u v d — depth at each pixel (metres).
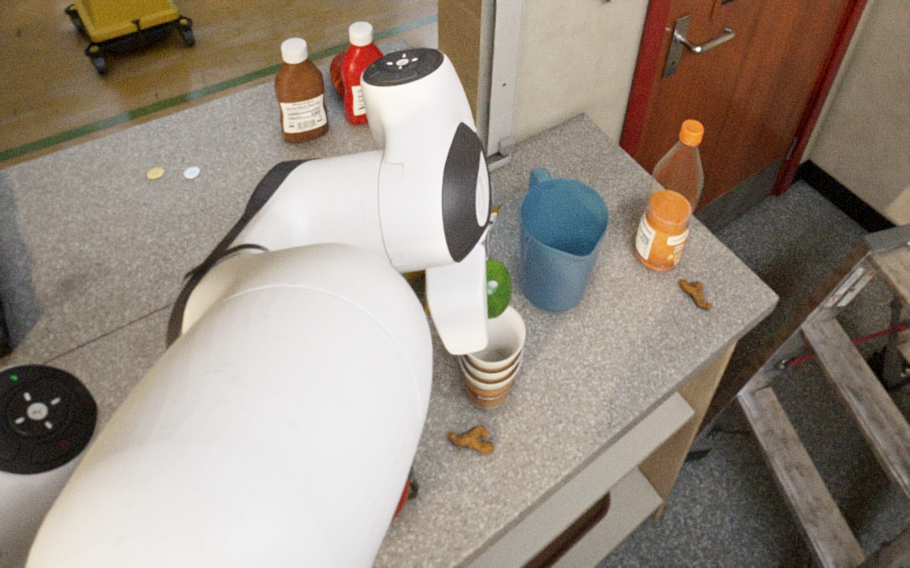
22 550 0.398
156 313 0.961
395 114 0.539
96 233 1.054
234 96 1.330
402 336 0.292
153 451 0.198
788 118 2.193
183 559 0.181
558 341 0.994
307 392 0.230
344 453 0.224
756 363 1.542
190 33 2.776
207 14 2.988
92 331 0.930
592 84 1.370
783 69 1.965
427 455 0.852
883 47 2.156
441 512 0.804
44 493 0.378
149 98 2.538
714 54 1.652
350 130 1.290
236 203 1.128
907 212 2.248
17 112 2.410
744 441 1.770
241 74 2.699
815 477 1.449
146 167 1.167
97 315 0.949
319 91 1.211
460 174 0.519
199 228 1.082
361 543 0.219
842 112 2.344
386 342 0.278
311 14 3.070
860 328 2.075
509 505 0.818
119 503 0.187
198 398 0.217
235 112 1.296
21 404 0.390
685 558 1.546
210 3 3.055
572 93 1.342
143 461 0.196
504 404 0.913
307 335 0.253
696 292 1.072
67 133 2.357
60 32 2.785
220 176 1.169
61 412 0.400
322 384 0.237
